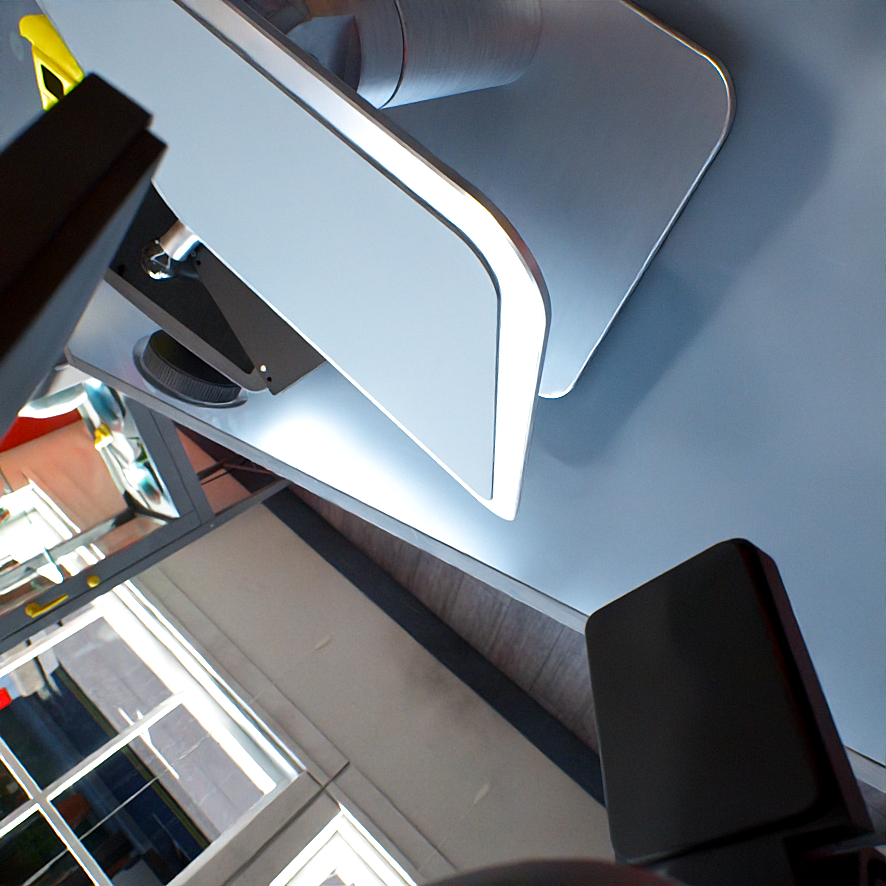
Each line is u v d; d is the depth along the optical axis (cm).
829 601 29.1
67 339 7.5
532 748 194.9
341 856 175.6
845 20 20.2
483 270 14.3
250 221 25.3
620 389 30.8
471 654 210.7
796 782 7.9
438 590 210.7
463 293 15.9
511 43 24.3
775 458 27.7
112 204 5.3
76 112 5.4
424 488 43.6
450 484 41.7
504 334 16.1
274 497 237.4
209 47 16.6
